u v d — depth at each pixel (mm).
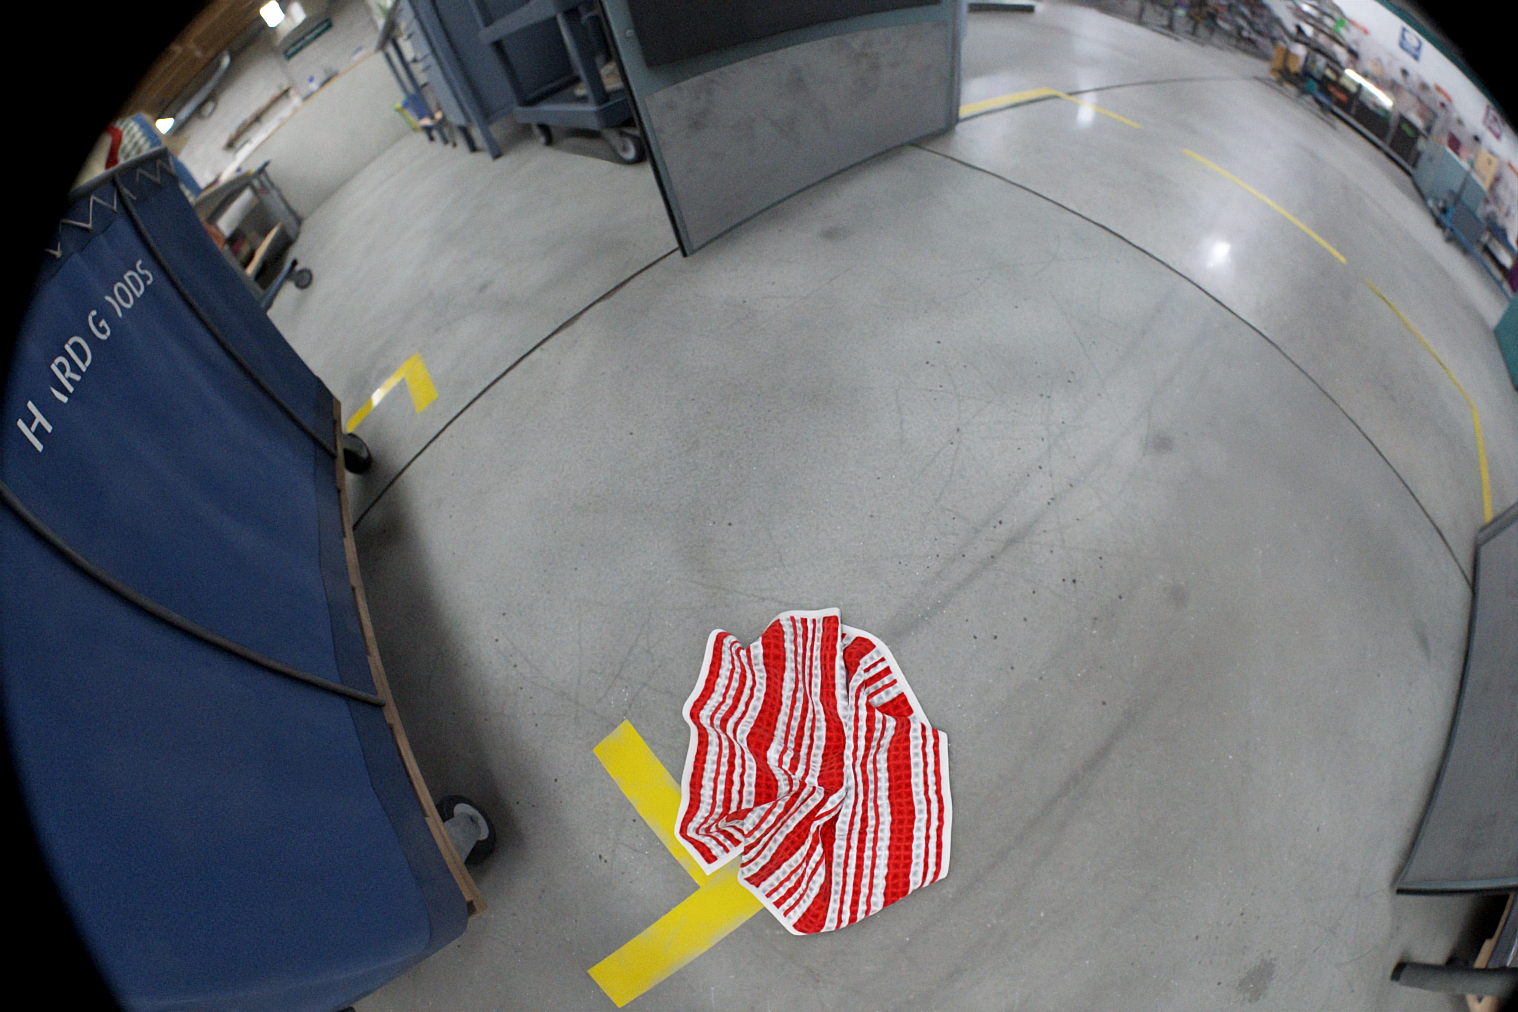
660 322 675
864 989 348
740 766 437
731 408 595
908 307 634
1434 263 758
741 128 580
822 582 500
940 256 676
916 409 567
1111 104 1004
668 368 635
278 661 232
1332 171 995
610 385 637
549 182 1000
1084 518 495
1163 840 363
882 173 798
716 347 639
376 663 384
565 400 638
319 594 335
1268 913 299
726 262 716
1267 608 428
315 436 442
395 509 613
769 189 706
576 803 438
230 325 279
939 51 649
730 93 519
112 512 90
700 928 382
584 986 360
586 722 469
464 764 460
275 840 146
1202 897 329
